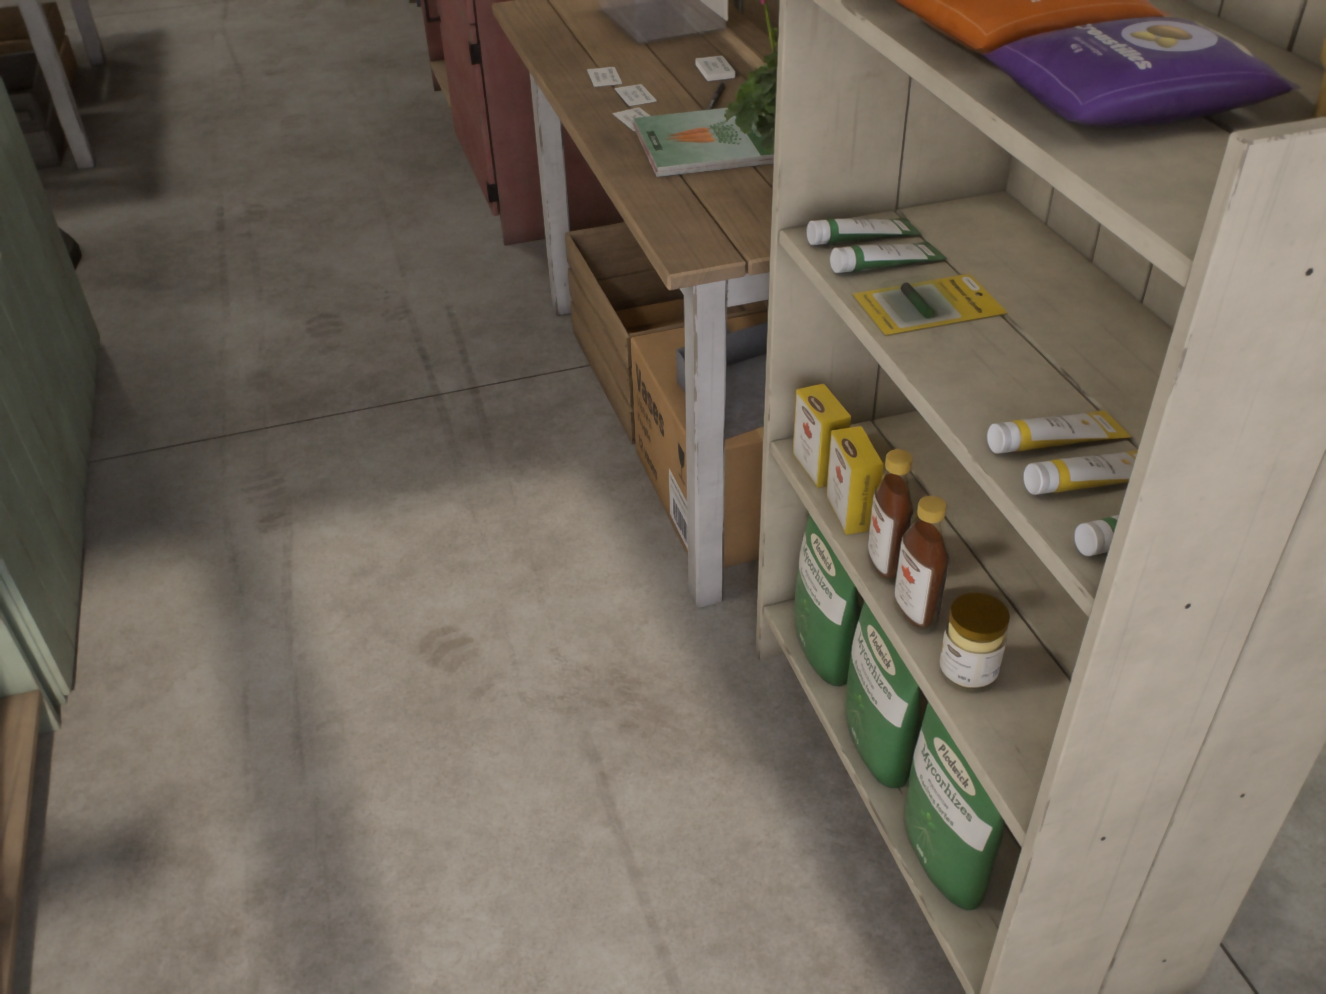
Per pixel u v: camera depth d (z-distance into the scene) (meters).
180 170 3.855
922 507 1.449
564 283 3.063
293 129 4.083
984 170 1.679
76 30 4.904
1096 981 1.570
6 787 1.883
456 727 2.091
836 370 1.822
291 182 3.768
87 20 4.488
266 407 2.840
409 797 1.981
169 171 3.852
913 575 1.504
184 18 4.984
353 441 2.729
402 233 3.490
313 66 4.528
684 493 2.317
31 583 2.056
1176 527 1.013
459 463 2.658
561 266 3.030
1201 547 1.041
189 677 2.195
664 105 2.226
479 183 3.488
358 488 2.600
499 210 3.361
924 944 1.760
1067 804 1.252
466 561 2.414
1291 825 1.899
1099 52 1.030
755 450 2.210
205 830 1.942
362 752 2.054
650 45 2.468
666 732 2.071
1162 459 0.952
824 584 1.870
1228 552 1.058
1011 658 1.514
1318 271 0.873
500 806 1.963
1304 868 1.840
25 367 2.315
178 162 3.902
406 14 4.953
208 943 1.790
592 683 2.160
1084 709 1.147
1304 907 1.790
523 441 2.714
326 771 2.026
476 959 1.760
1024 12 1.133
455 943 1.780
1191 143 1.015
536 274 3.288
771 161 2.021
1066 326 1.432
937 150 1.635
